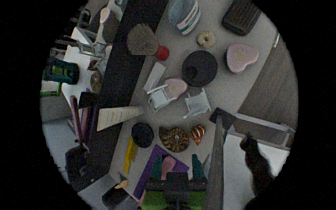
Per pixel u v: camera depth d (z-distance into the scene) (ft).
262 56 0.819
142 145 1.314
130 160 1.536
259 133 3.175
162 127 1.240
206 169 3.038
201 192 0.471
